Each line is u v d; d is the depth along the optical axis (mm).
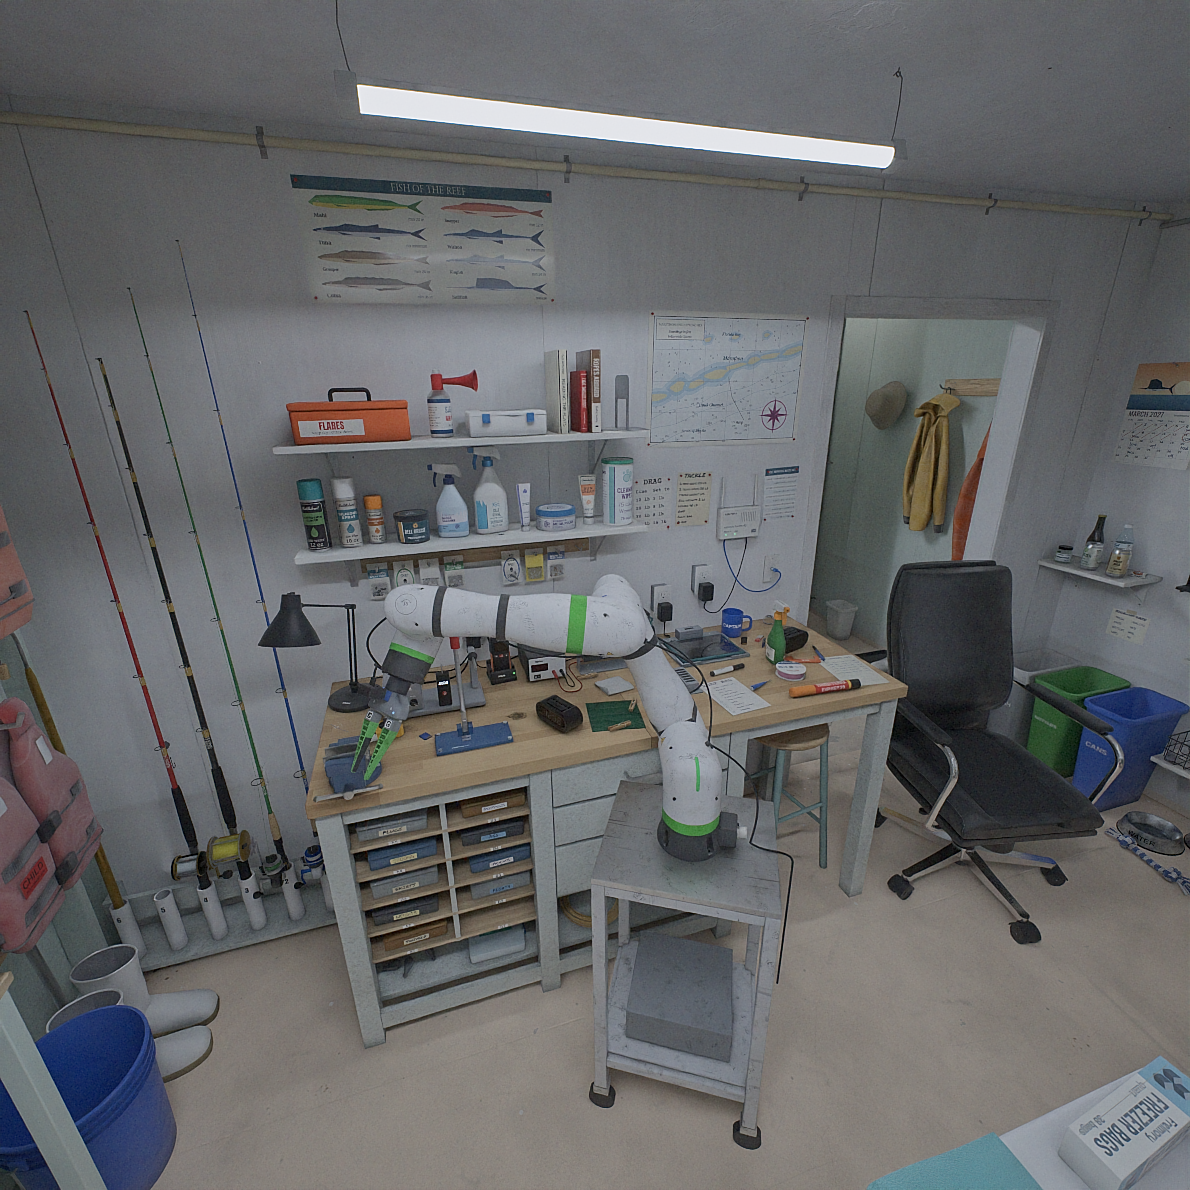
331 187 1541
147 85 1291
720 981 1558
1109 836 2448
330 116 1450
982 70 1296
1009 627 2258
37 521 1587
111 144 1394
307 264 1579
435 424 1668
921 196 2011
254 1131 1532
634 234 1801
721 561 2278
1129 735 2410
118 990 1587
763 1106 1562
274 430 1683
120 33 1103
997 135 1649
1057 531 2784
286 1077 1649
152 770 1890
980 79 1335
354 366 1691
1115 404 2618
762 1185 1410
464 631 1180
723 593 2330
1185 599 2461
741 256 1920
